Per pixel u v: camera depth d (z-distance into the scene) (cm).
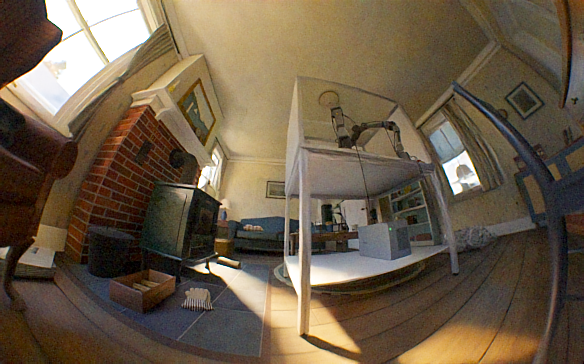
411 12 62.7
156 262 78.5
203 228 121.9
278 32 114.1
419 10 56.6
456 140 221.2
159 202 78.4
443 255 86.7
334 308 52.5
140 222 76.3
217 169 321.1
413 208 202.5
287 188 129.5
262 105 222.2
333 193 142.2
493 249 40.8
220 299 55.2
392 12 71.3
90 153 43.9
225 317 40.1
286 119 253.5
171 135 113.5
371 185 118.5
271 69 161.1
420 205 186.3
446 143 246.4
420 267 78.9
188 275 76.4
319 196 147.8
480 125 88.6
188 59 120.0
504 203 56.0
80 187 36.8
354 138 120.5
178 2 61.0
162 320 24.8
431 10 49.7
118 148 56.0
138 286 33.5
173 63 109.3
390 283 68.1
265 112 237.4
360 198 151.7
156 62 85.0
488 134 78.3
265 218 302.2
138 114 69.9
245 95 201.2
